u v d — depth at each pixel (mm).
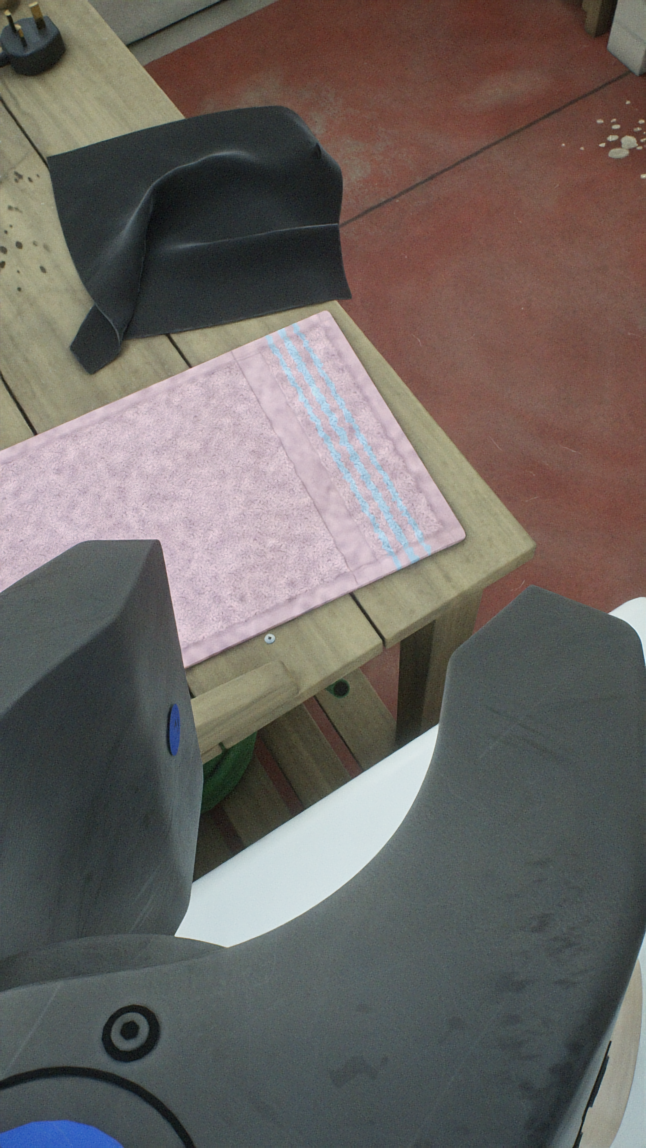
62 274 768
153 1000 81
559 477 1630
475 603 753
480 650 121
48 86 856
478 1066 76
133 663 135
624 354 1718
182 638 633
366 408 692
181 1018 80
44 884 124
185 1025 80
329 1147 72
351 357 711
